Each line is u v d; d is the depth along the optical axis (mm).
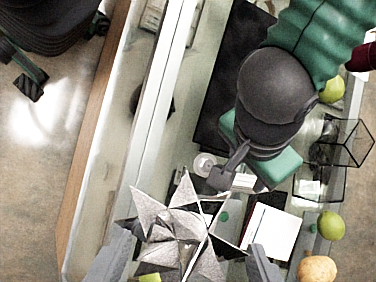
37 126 1296
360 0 202
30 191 1295
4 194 1251
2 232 1251
